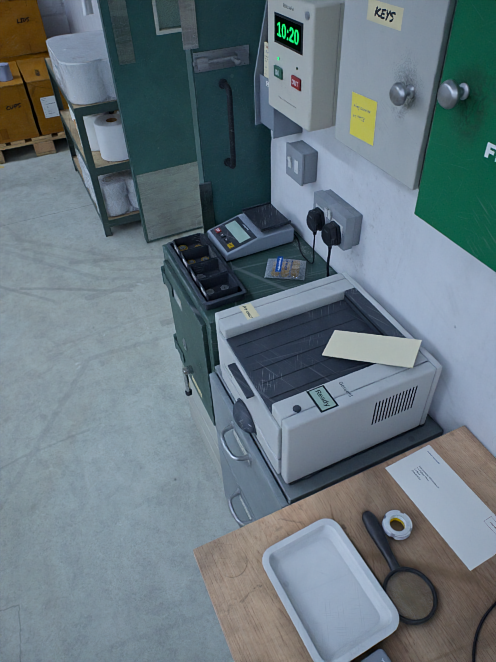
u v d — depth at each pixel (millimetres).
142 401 2092
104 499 1776
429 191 761
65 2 4311
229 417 1245
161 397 2104
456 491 956
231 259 1416
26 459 1907
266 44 1229
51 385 2174
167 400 2091
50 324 2463
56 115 3778
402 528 907
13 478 1849
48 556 1636
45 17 4425
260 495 1192
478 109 636
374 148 925
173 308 1581
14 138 3749
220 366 1271
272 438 1006
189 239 1461
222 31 1319
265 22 1215
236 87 1423
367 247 1205
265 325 1159
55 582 1576
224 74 1388
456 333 1006
